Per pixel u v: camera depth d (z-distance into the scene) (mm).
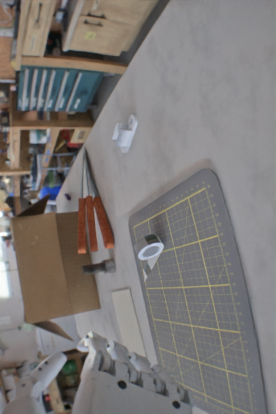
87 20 1463
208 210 254
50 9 1222
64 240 648
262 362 198
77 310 605
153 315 376
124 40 1717
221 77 220
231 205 229
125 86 401
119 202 460
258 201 201
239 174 217
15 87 2167
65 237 652
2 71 2256
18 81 2076
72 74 2001
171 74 289
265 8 161
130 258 439
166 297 339
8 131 2558
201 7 225
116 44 1744
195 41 243
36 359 4322
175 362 328
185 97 271
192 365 292
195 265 279
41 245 585
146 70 338
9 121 2339
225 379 238
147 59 333
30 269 575
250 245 212
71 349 4442
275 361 185
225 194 235
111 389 119
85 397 111
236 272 225
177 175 300
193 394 292
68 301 549
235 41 197
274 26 159
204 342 270
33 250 585
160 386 145
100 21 1495
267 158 189
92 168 585
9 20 1692
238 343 223
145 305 398
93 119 2805
